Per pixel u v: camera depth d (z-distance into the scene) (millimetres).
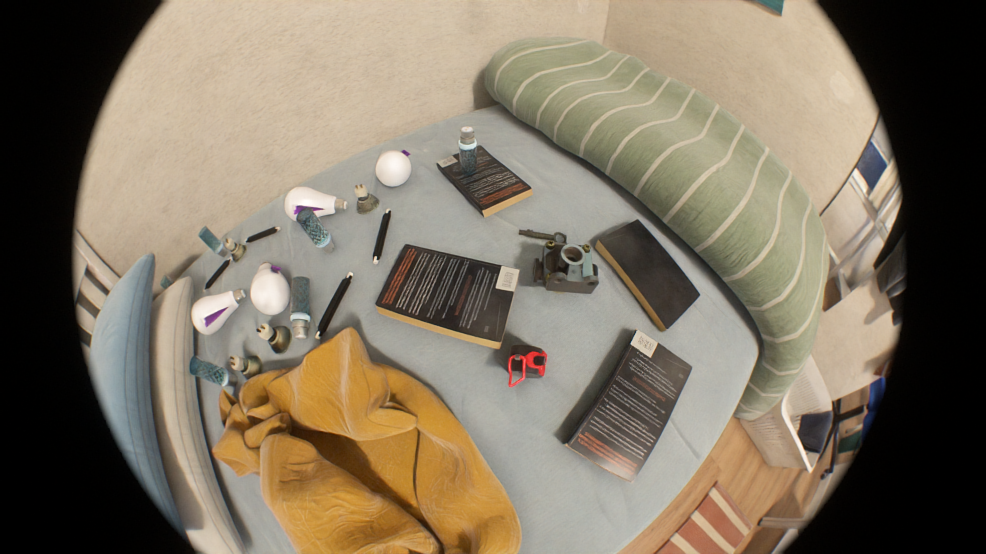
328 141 548
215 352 270
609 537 155
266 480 107
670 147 365
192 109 218
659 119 428
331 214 452
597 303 347
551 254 332
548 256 329
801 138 306
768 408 261
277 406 199
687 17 413
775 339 236
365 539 114
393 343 315
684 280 340
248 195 473
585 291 299
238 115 327
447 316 318
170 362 165
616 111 441
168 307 209
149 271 172
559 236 416
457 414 266
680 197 351
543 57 518
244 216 497
